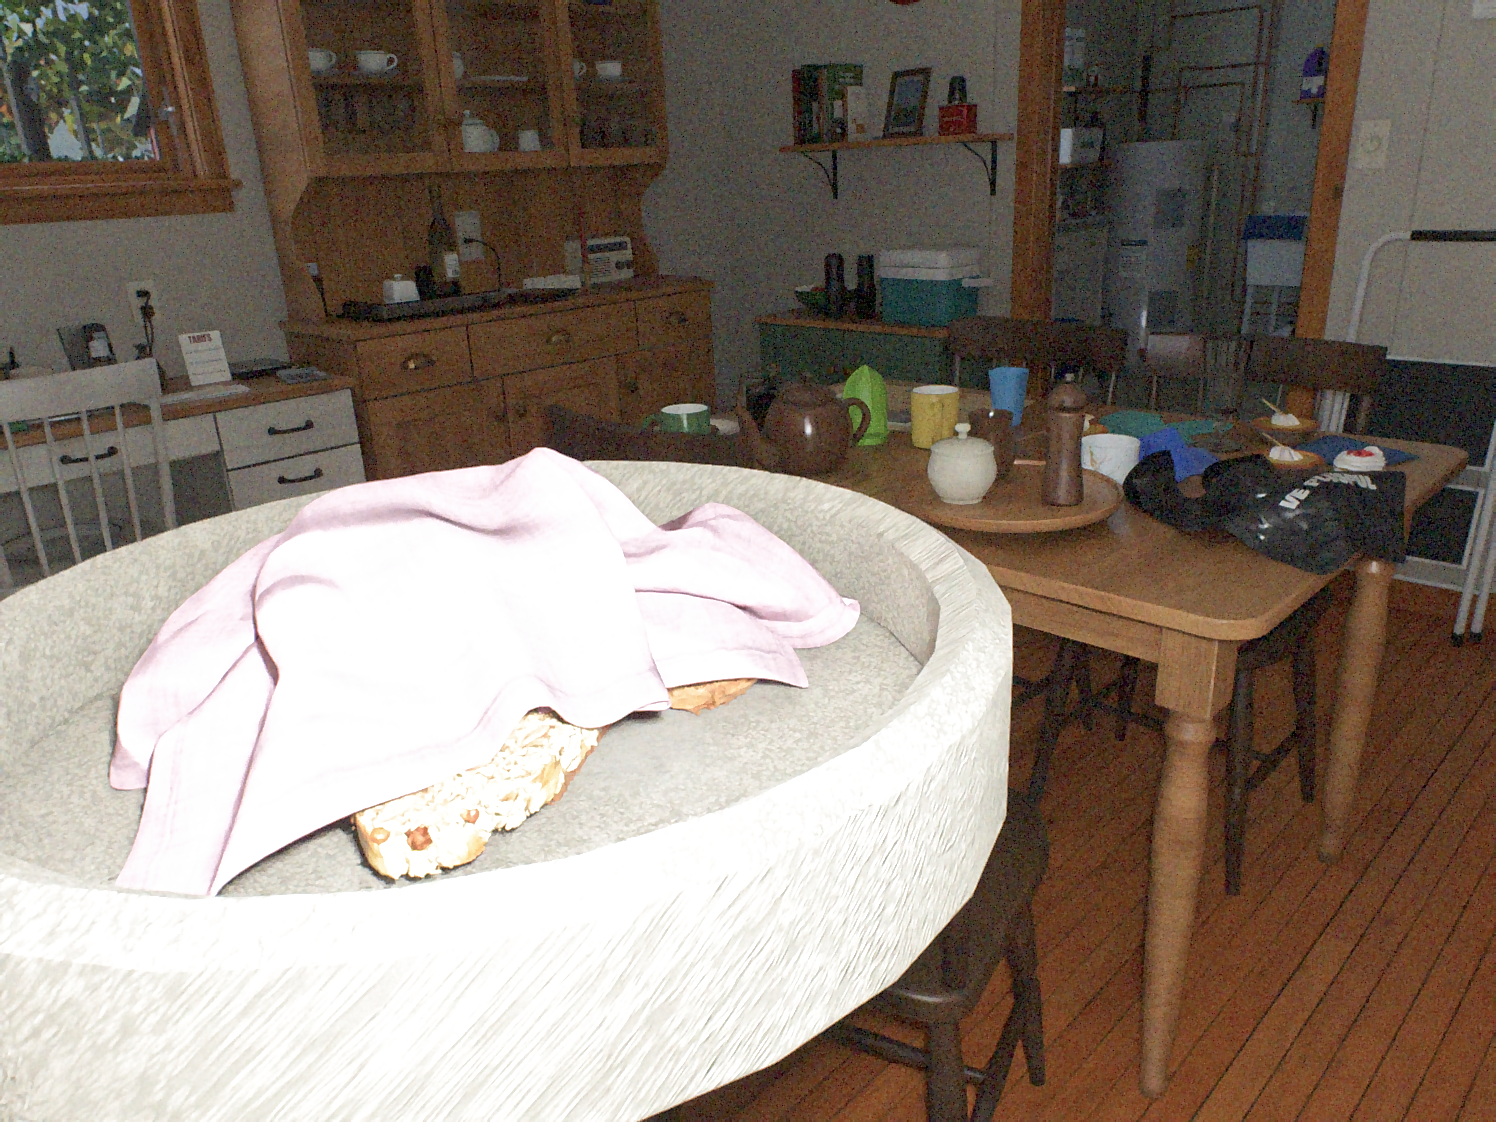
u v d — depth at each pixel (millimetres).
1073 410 1386
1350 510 1316
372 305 3000
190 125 2904
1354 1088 1482
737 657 359
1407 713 2438
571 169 3723
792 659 382
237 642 324
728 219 4328
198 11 2847
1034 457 1774
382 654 305
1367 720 1834
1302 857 1965
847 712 368
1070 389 1379
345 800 266
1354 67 2693
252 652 321
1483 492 2654
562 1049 217
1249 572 1255
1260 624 1136
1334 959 1717
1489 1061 1514
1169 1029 1428
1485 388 2628
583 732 313
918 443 1853
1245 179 6095
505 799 280
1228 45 5981
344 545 331
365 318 3108
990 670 298
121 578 409
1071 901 1878
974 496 1442
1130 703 2327
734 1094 1520
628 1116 228
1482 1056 1523
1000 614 333
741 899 224
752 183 4188
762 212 4193
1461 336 2707
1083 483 1518
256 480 2714
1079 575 1271
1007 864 1249
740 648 363
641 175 3753
